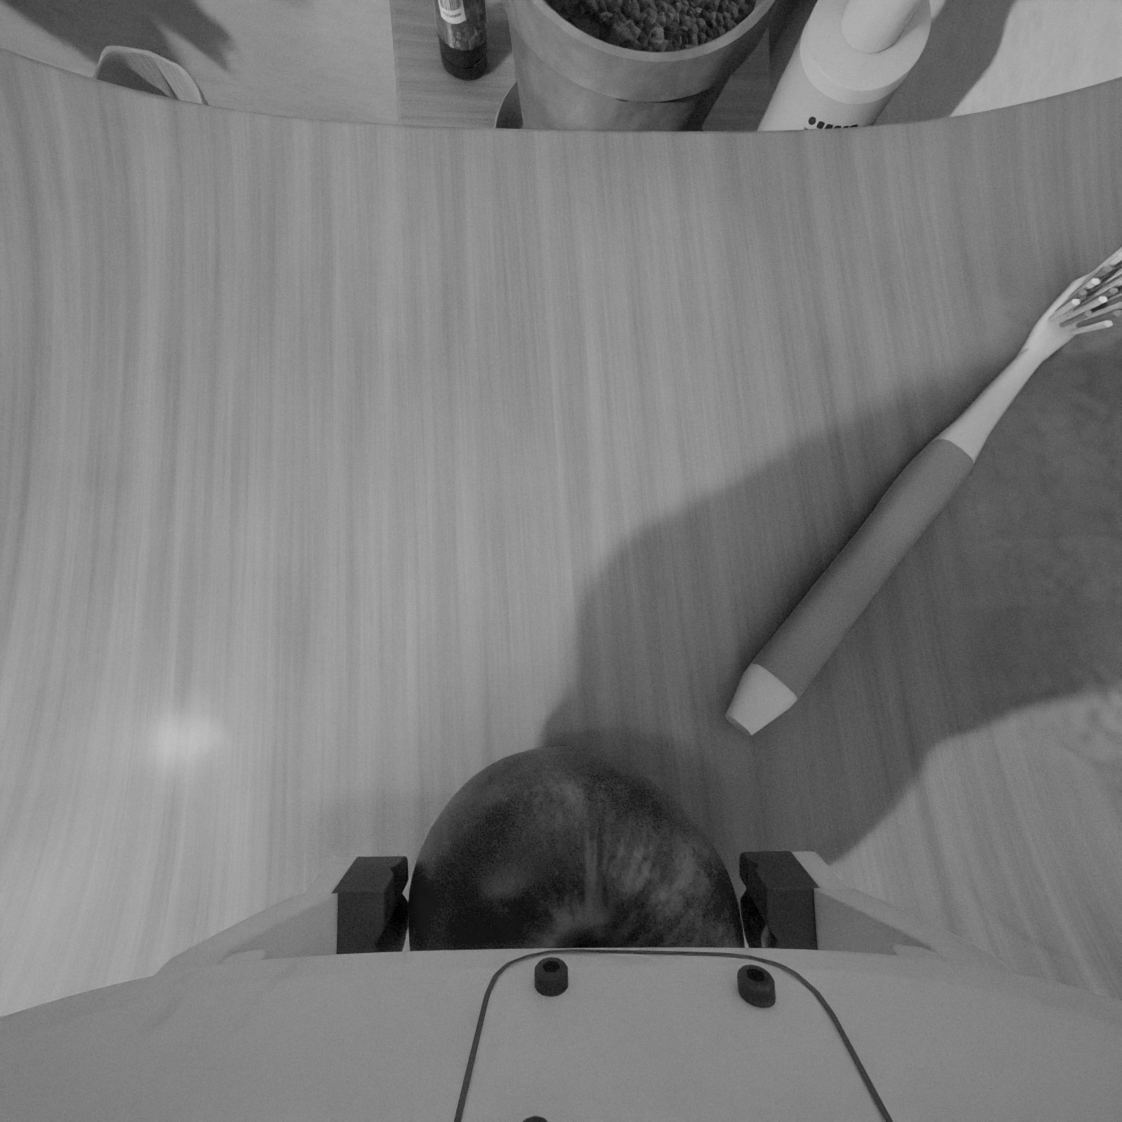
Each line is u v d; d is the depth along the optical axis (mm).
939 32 407
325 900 110
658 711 174
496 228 201
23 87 194
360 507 178
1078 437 205
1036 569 194
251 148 198
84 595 166
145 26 565
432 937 110
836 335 205
